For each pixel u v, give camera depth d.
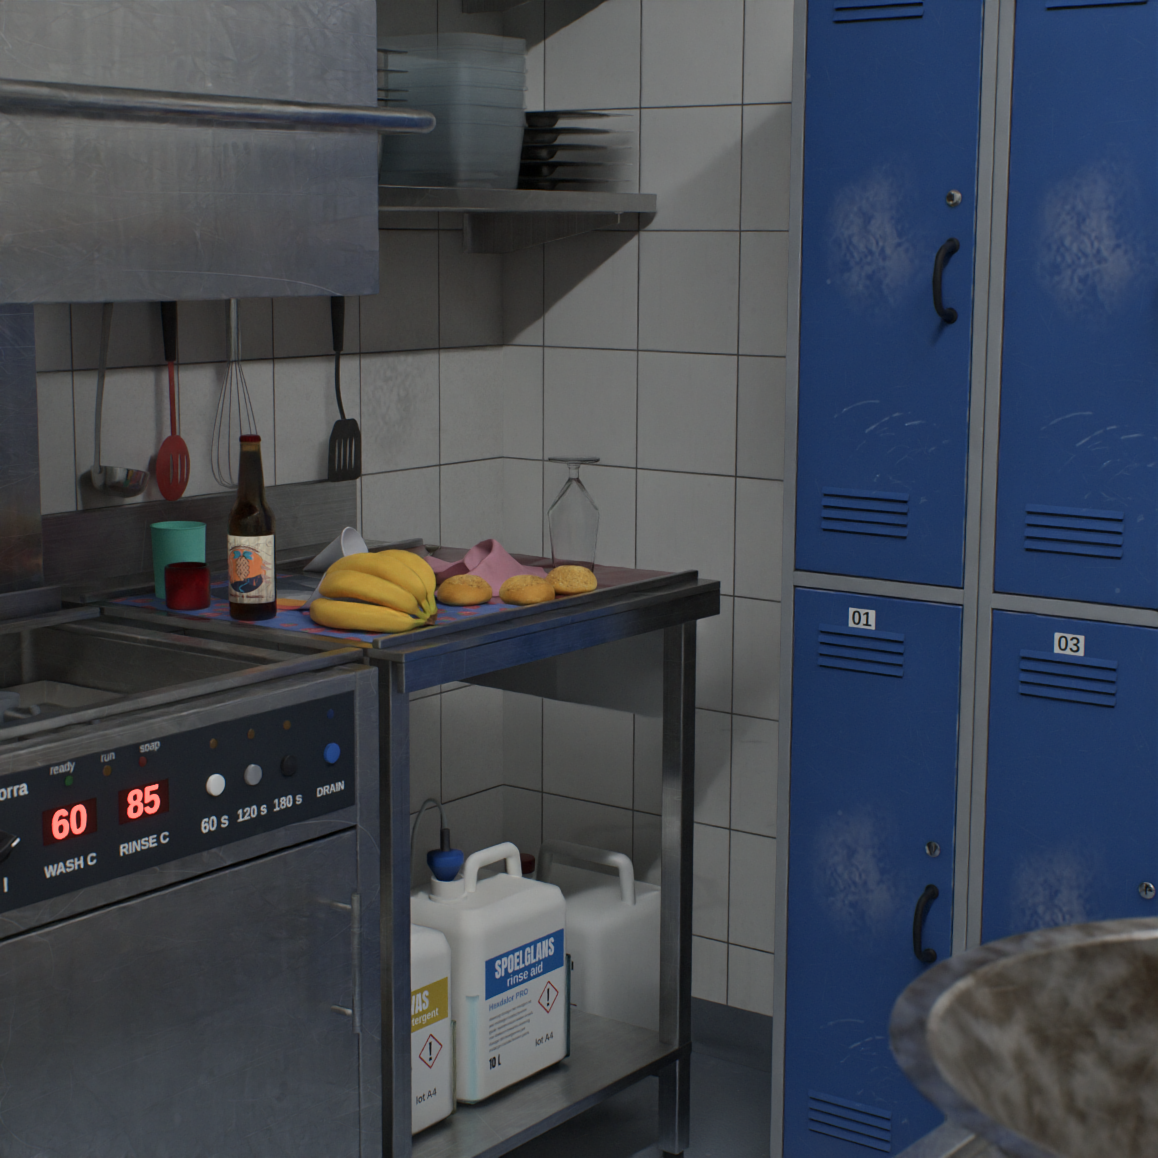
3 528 2.861
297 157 2.381
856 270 2.889
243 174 2.318
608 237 3.668
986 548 2.825
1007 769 2.846
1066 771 2.796
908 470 2.879
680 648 3.136
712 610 3.127
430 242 3.647
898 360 2.868
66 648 2.846
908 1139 3.006
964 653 2.862
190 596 2.842
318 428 3.471
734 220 3.517
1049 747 2.806
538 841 3.921
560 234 3.601
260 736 2.426
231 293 2.321
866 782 2.976
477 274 3.755
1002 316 2.774
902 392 2.870
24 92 1.994
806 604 2.998
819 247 2.918
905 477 2.883
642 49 3.582
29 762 2.166
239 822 2.412
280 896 2.480
